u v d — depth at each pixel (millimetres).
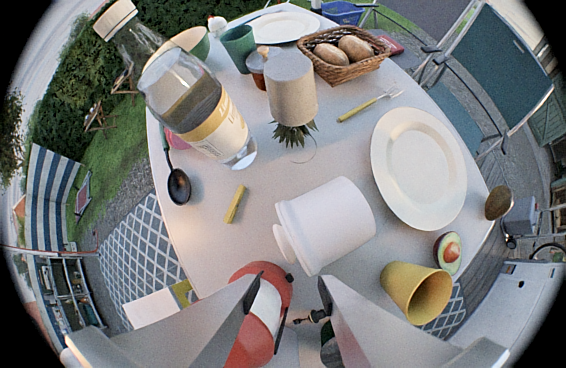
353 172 276
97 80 1109
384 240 242
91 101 1223
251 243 268
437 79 578
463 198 214
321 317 203
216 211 289
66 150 1212
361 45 279
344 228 165
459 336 421
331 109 311
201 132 164
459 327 510
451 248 178
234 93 352
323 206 177
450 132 248
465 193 215
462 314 549
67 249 883
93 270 1040
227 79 369
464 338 358
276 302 163
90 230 1188
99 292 950
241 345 83
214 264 265
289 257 183
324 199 182
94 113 1085
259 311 126
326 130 301
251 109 333
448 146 247
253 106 334
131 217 1112
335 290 65
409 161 263
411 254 227
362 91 314
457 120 539
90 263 1072
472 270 654
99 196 1271
